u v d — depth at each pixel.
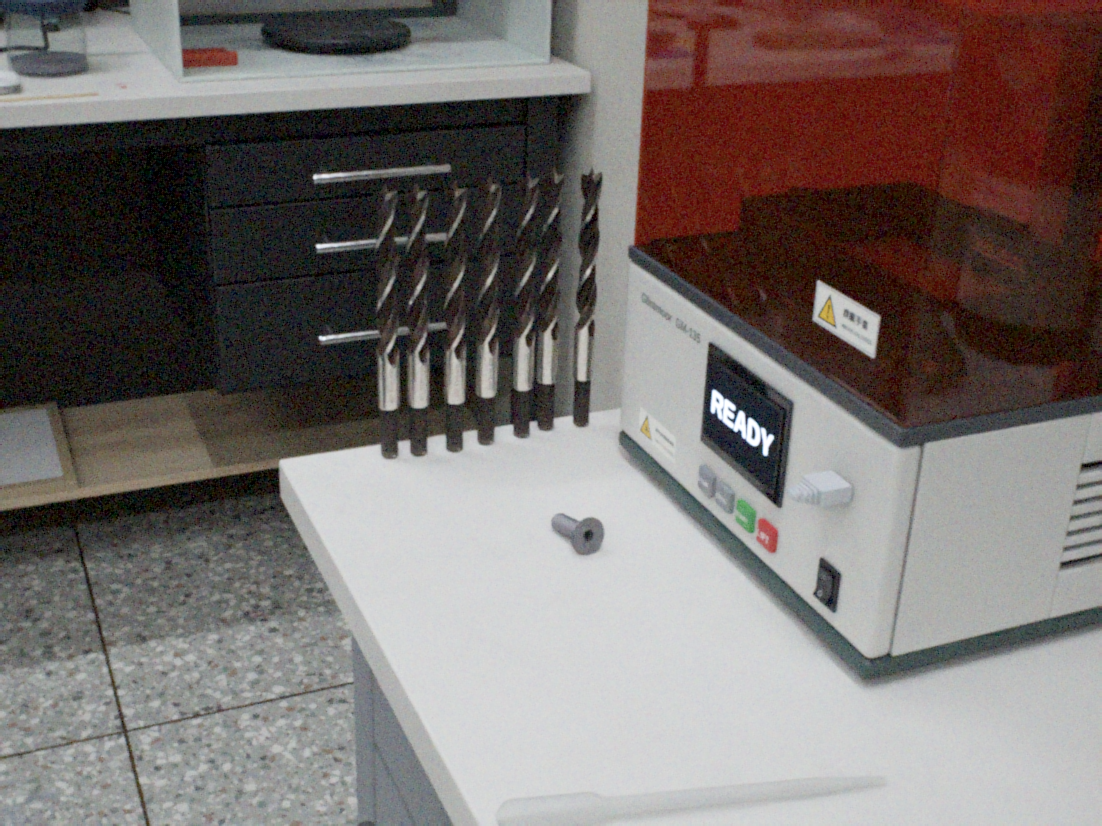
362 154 1.705
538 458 0.805
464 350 0.784
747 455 0.668
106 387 2.300
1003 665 0.633
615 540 0.723
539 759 0.563
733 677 0.618
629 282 0.765
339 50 1.765
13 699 1.808
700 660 0.629
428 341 1.842
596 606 0.666
